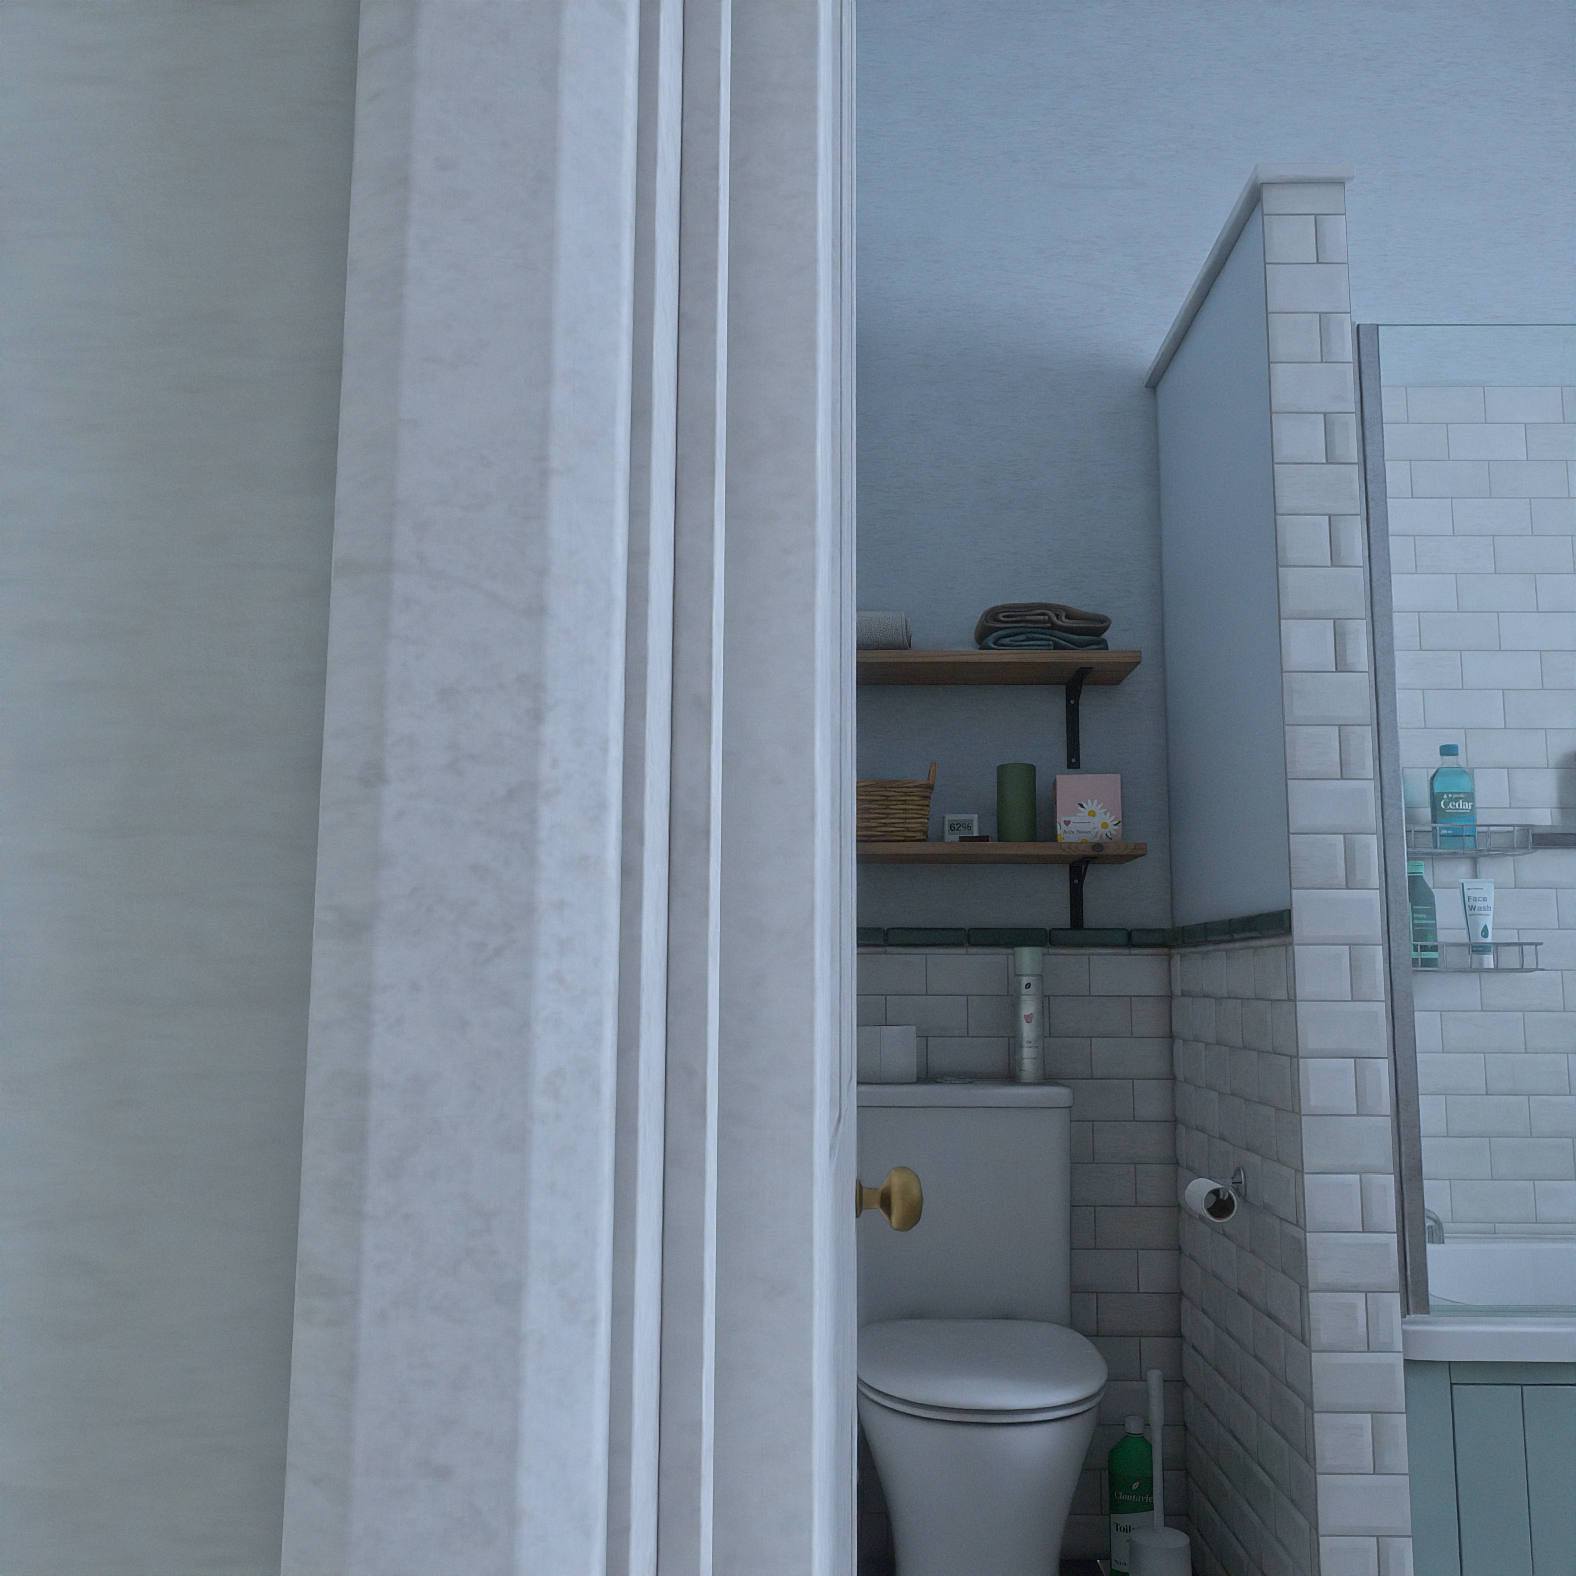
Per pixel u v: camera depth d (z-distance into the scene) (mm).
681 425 414
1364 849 1959
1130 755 2722
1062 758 2723
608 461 348
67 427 365
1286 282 2072
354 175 359
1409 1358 1896
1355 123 2892
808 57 510
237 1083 342
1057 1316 2391
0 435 365
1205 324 2445
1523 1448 1886
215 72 378
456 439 341
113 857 350
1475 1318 1954
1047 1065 2636
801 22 512
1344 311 2068
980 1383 1960
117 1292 336
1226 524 2313
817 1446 448
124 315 369
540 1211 319
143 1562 327
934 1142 2427
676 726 402
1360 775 1975
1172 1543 2233
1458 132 2886
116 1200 338
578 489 343
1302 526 2022
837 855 821
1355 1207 1895
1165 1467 2540
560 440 343
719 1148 460
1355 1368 1867
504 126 352
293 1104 341
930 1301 2396
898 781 2534
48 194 374
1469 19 2920
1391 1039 1964
